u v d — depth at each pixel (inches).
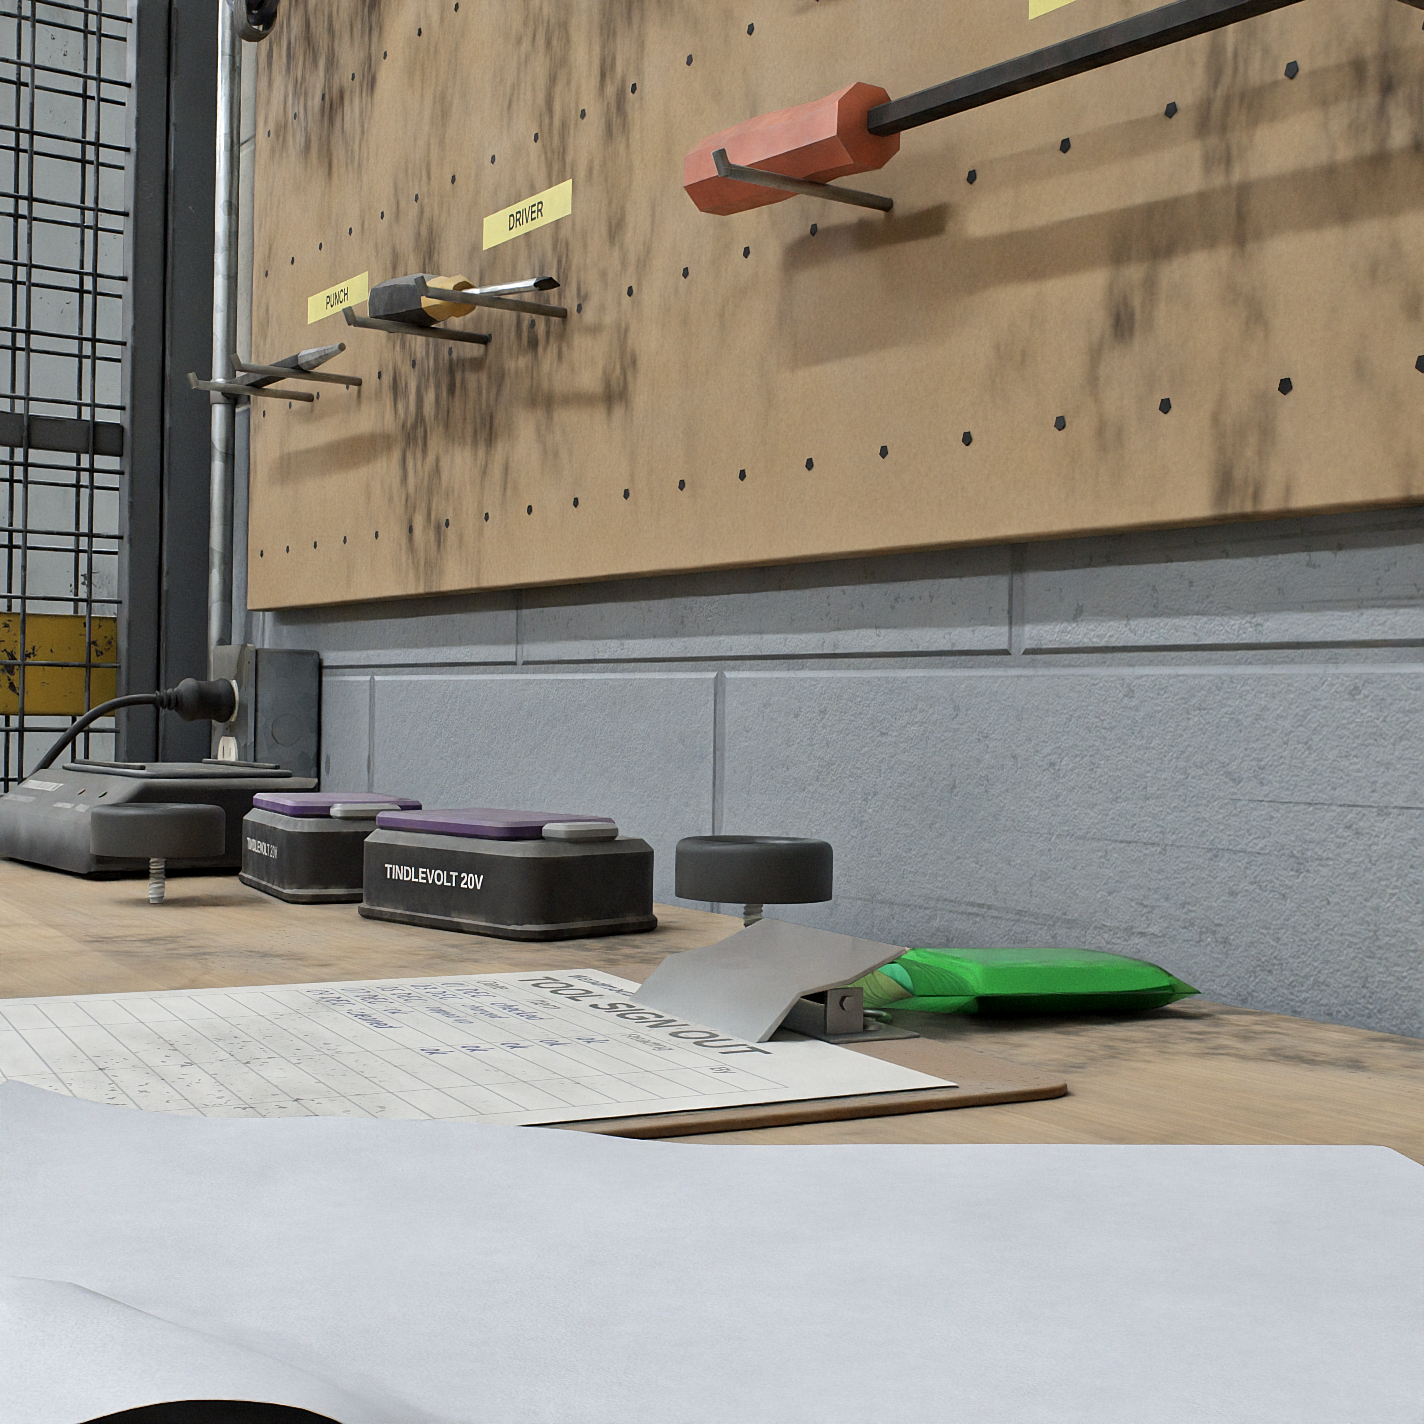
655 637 37.13
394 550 45.38
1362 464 22.42
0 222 112.85
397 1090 17.15
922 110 26.68
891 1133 16.52
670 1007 21.85
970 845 29.38
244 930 30.32
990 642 29.06
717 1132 16.43
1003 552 28.84
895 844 30.90
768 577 33.98
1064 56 24.30
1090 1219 13.65
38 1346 8.49
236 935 29.66
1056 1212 13.83
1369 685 23.32
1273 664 24.55
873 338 30.17
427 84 44.18
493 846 30.08
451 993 23.00
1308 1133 16.83
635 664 37.75
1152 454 25.19
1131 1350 10.85
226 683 50.63
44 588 114.69
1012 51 27.56
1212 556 25.42
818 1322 11.29
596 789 38.96
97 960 26.53
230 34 54.95
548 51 39.29
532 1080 17.73
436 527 43.46
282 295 51.74
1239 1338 11.08
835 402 30.98
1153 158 25.24
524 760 41.58
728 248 33.64
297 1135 15.12
